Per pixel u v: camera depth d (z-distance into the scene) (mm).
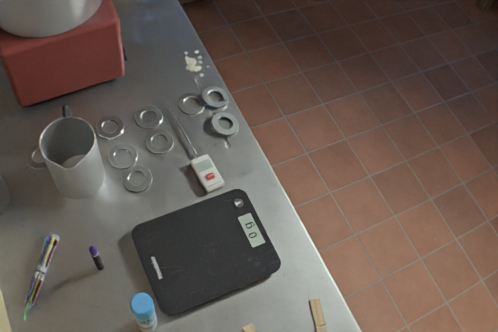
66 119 806
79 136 852
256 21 2426
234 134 971
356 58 2371
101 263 784
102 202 867
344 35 2445
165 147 934
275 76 2251
